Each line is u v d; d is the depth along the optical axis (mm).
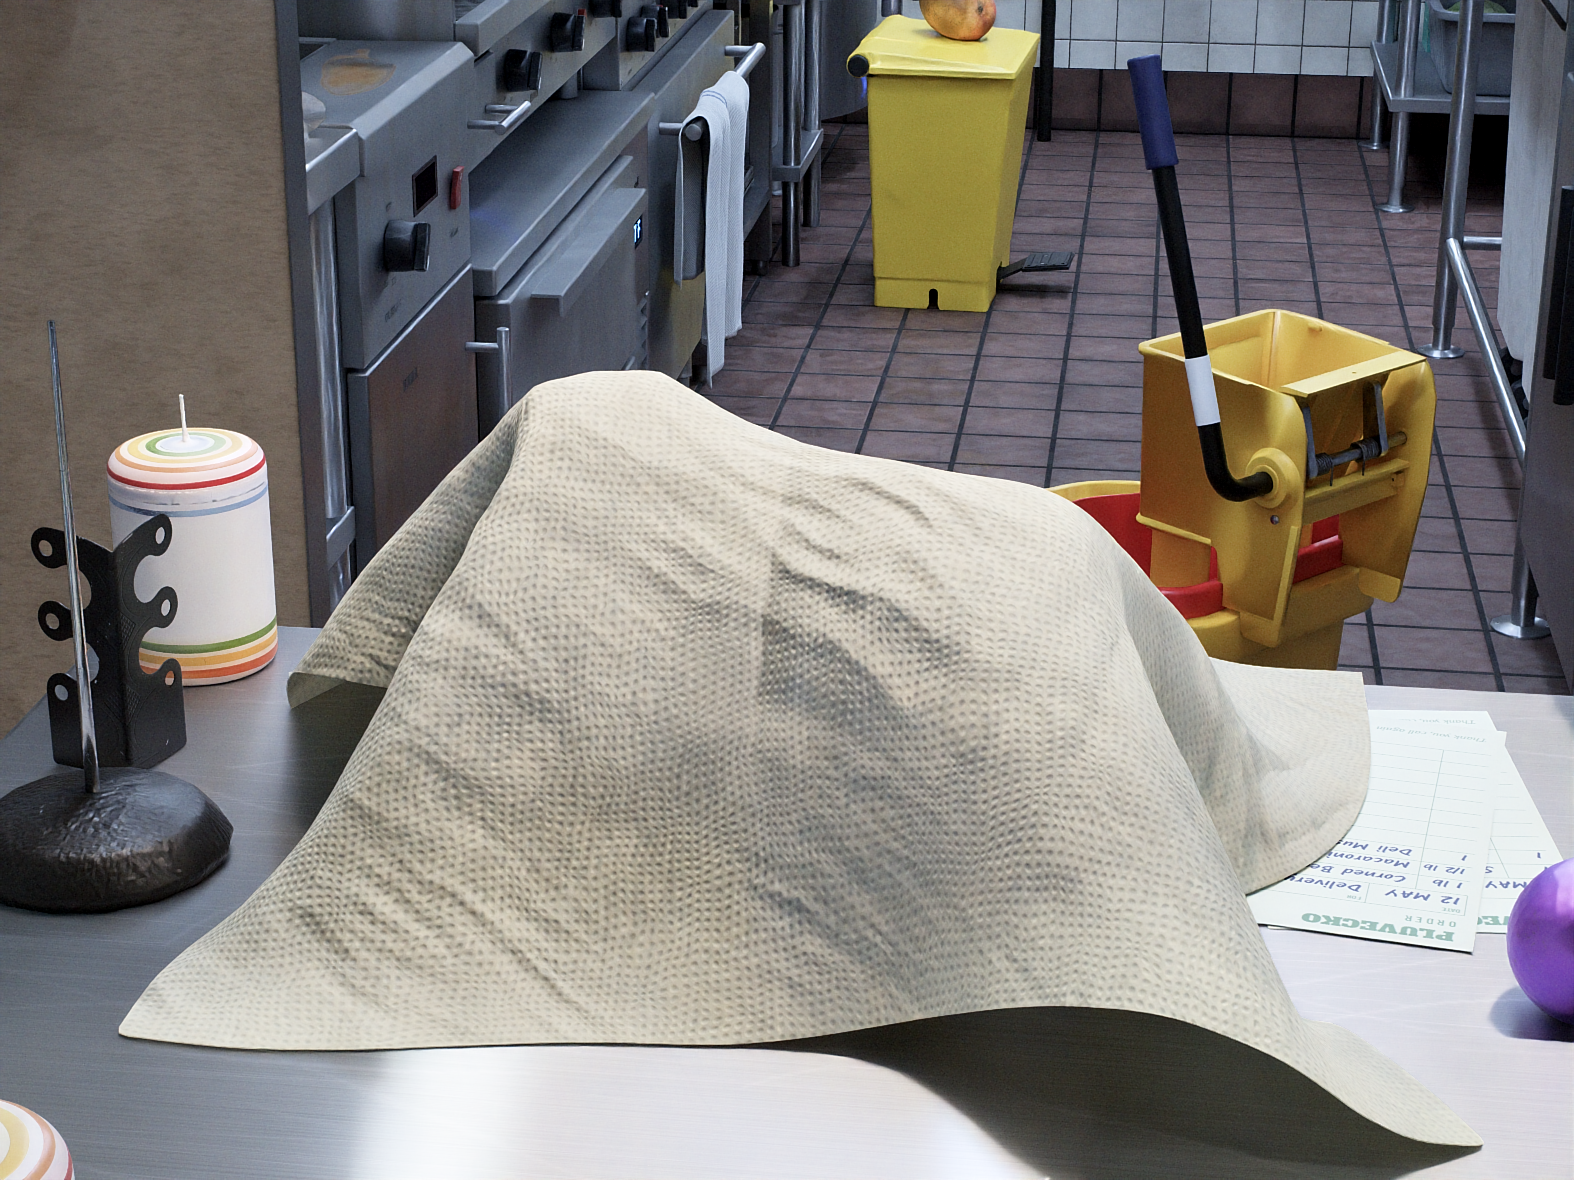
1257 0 6675
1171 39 6733
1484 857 803
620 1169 632
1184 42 6732
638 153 3690
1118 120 6817
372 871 710
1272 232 5896
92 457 2006
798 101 5508
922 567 688
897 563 690
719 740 706
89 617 837
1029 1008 699
